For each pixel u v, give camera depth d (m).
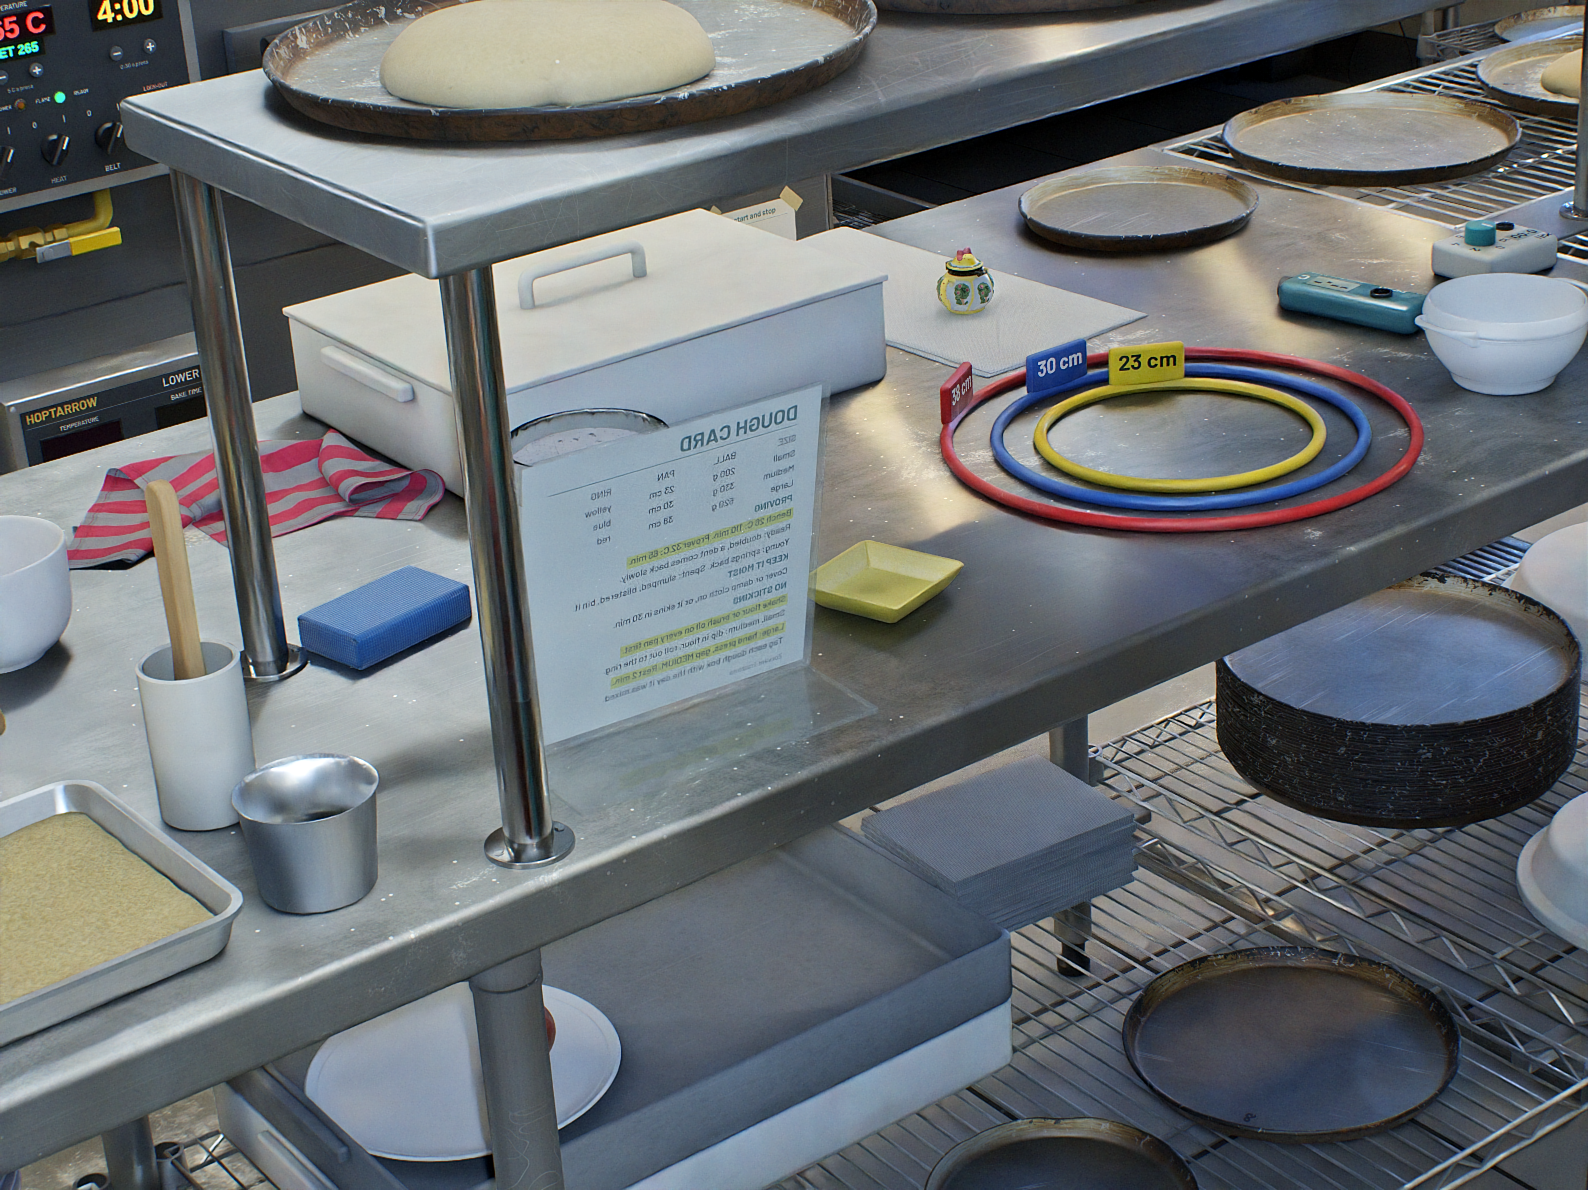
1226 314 2.431
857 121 1.609
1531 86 3.028
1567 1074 2.520
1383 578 2.002
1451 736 2.822
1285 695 2.931
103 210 3.330
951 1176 2.387
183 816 1.692
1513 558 4.082
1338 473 2.080
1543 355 2.179
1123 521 2.017
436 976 1.592
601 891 1.647
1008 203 2.764
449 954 1.592
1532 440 2.131
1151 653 1.876
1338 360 2.312
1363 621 3.081
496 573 1.566
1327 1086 2.474
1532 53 3.132
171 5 3.267
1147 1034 2.564
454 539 2.081
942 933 2.556
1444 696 2.908
